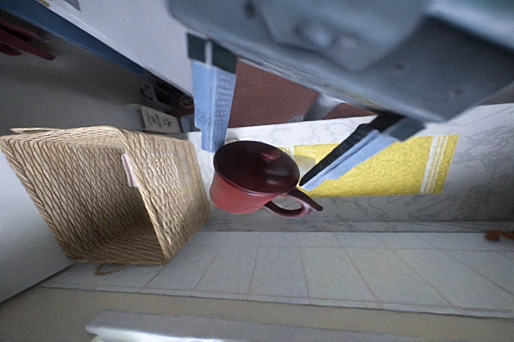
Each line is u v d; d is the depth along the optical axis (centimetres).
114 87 98.3
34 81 65.7
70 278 35.6
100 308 28.2
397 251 37.5
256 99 126.9
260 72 120.7
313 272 32.7
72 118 76.7
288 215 14.1
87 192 42.7
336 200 51.1
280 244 43.5
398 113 5.0
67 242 38.1
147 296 30.1
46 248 35.8
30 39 59.5
